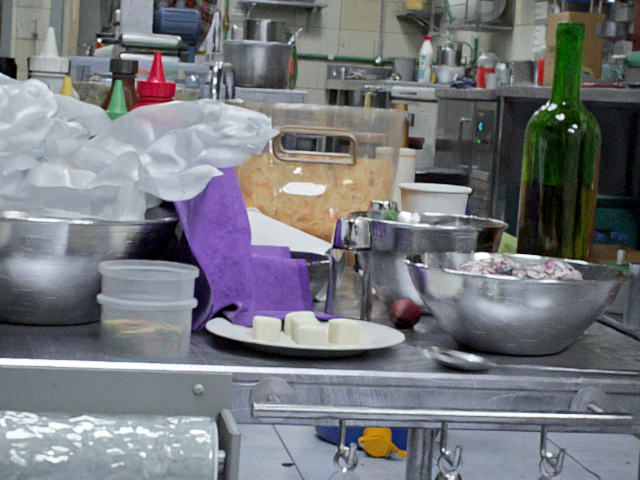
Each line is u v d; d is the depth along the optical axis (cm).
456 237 151.5
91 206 131.8
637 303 471.7
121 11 675.1
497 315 130.3
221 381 120.2
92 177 134.6
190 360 122.5
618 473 345.8
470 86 702.5
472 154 653.8
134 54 559.1
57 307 132.4
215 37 662.6
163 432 113.2
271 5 1019.8
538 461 352.6
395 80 863.1
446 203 185.9
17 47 996.9
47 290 130.7
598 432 125.9
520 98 620.3
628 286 475.3
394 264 153.2
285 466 332.9
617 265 505.6
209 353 126.2
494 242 155.0
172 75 532.8
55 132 129.4
